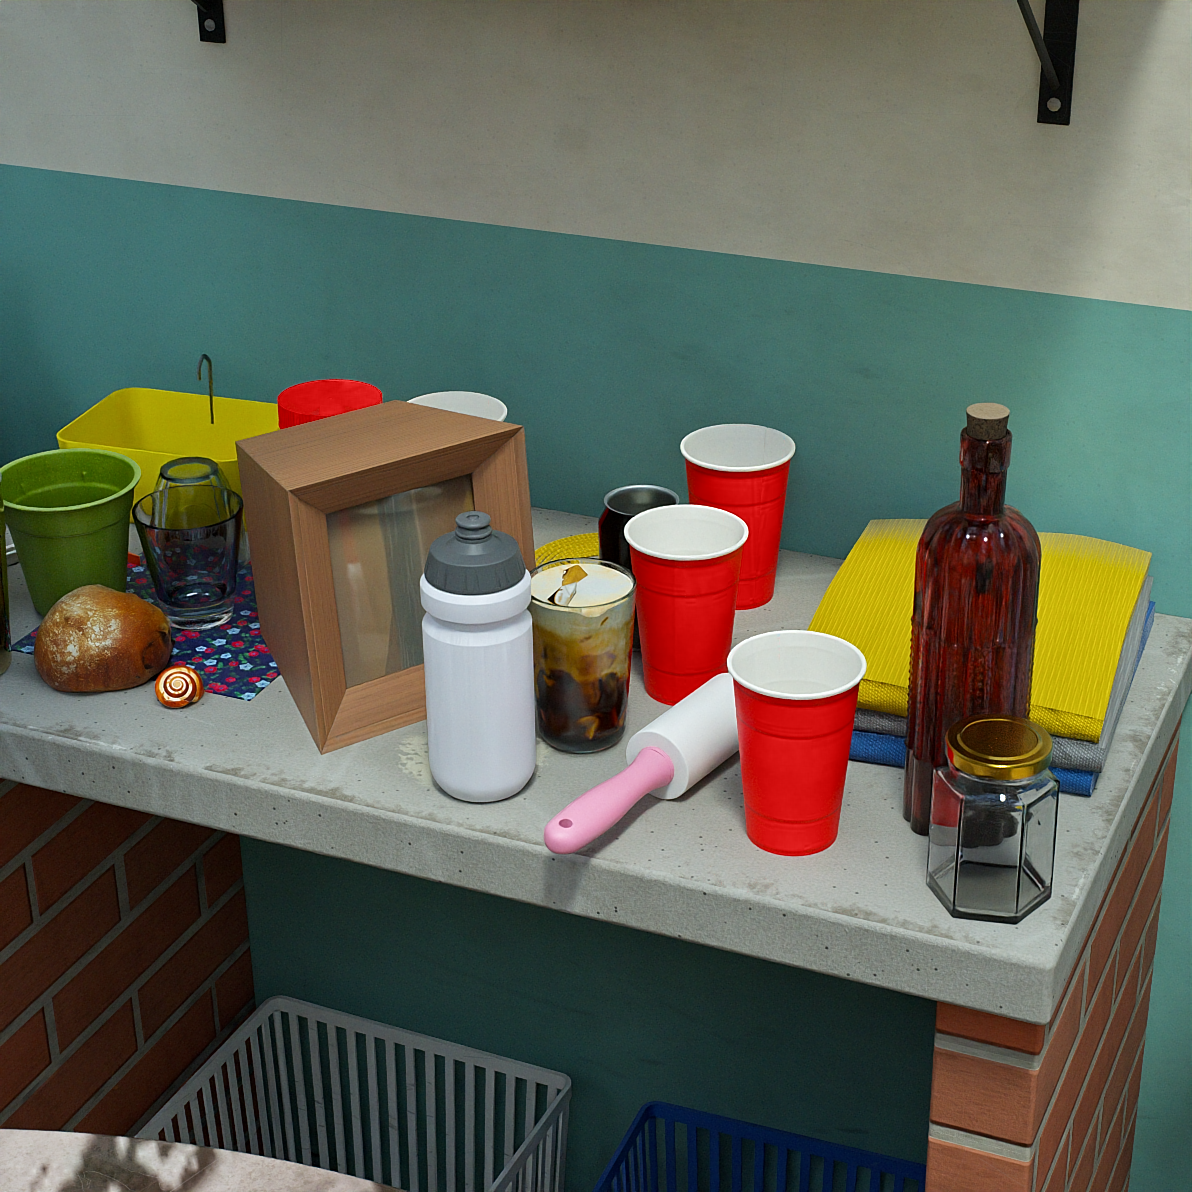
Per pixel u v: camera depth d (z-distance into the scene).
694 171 1.857
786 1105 2.224
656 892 1.533
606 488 2.015
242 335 2.101
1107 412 1.803
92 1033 2.166
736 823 1.581
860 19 1.751
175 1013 2.301
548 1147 2.318
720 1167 2.291
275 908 2.387
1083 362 1.794
